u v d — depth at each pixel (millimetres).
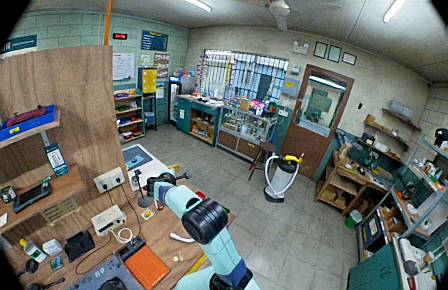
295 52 2092
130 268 499
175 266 589
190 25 2795
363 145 1991
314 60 2016
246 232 1605
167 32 2662
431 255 391
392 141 1641
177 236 722
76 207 524
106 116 569
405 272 431
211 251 244
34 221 300
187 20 2434
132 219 751
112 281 407
